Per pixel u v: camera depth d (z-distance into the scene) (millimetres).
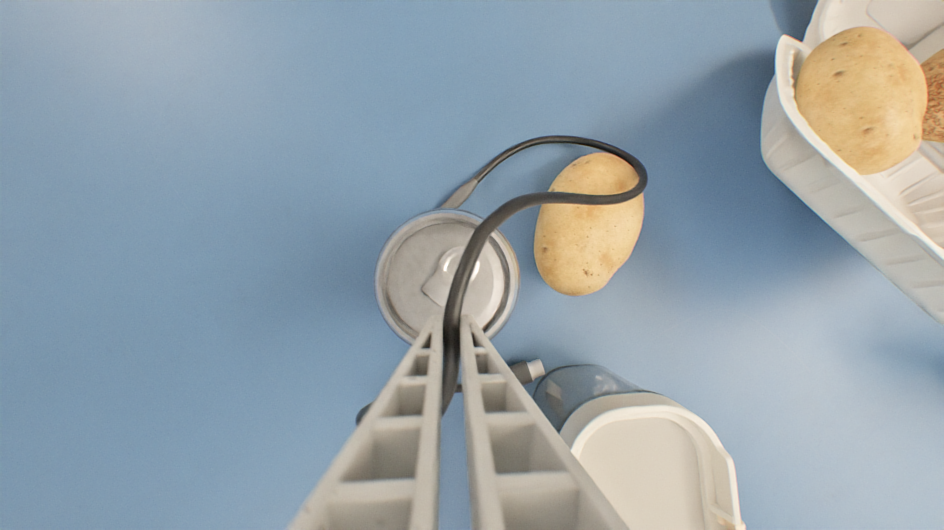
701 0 291
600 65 284
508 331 268
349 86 275
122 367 255
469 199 273
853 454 273
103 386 254
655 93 285
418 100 276
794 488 269
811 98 246
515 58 282
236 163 267
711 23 290
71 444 250
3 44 266
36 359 253
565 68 283
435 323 116
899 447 275
